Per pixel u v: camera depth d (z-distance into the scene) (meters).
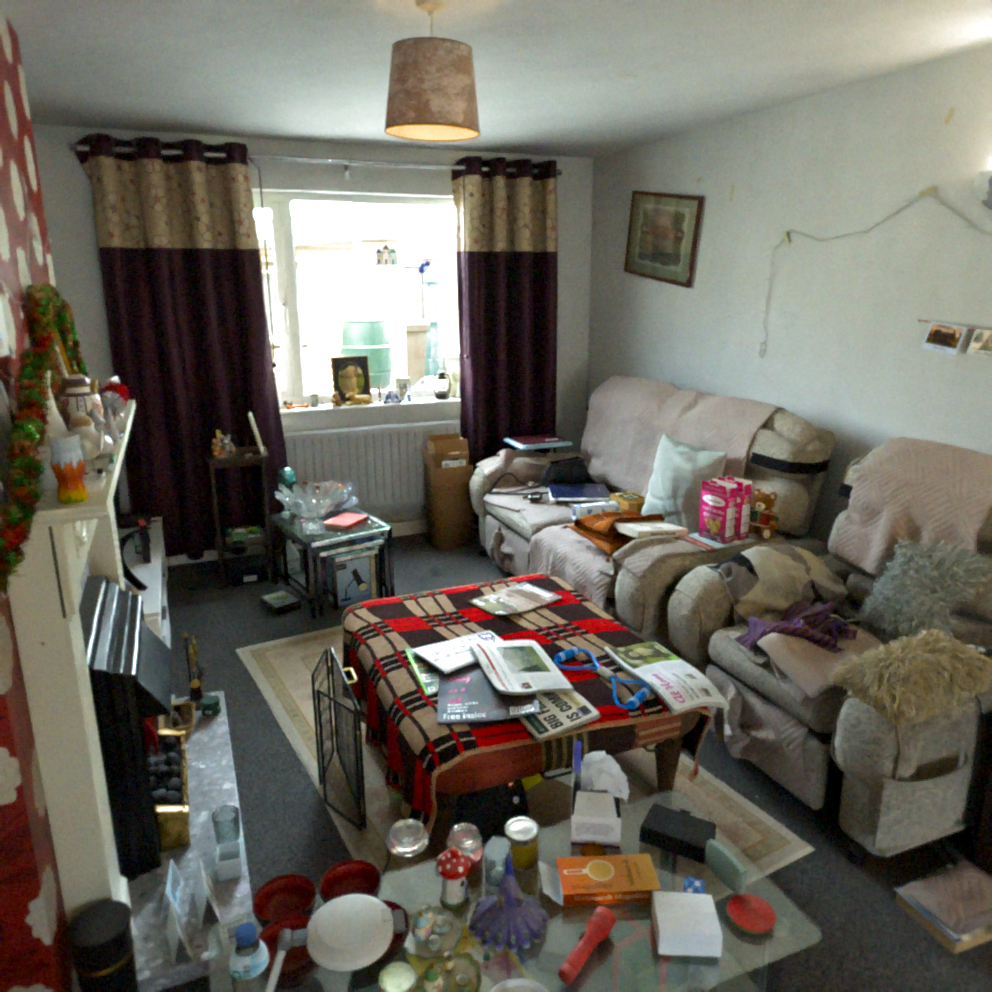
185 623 3.854
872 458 2.843
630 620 3.116
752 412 3.562
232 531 4.371
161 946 1.930
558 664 2.403
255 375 4.378
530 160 4.702
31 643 1.582
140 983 1.840
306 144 4.376
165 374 4.266
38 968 1.592
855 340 3.258
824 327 3.405
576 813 1.748
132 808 2.103
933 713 2.043
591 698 2.236
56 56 2.709
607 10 2.260
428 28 2.415
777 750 2.443
